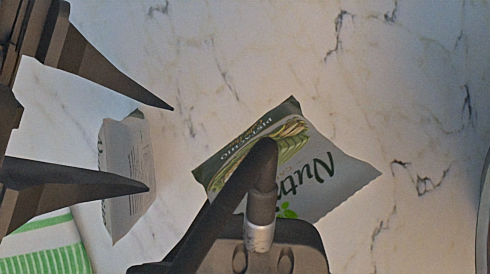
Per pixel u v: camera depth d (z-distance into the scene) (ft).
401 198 2.353
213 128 2.461
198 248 0.892
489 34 2.339
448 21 2.361
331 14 2.421
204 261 1.115
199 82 2.478
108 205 1.932
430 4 2.373
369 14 2.402
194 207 2.456
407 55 2.375
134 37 2.522
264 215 1.067
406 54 2.376
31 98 2.567
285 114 1.680
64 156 2.537
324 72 2.414
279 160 1.477
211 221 0.917
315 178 1.342
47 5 1.403
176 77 2.491
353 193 1.271
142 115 2.382
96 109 2.528
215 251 1.111
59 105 2.550
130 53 2.521
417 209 2.343
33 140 2.557
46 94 2.560
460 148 2.333
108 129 1.933
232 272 1.112
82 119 2.534
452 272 2.314
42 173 1.477
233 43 2.467
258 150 1.002
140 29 2.520
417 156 2.352
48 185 1.428
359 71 2.397
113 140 1.948
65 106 2.546
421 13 2.376
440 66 2.357
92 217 2.509
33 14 1.399
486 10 2.344
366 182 1.272
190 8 2.497
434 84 2.357
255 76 2.449
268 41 2.449
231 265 1.111
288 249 1.100
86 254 2.465
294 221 1.166
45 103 2.558
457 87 2.345
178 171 2.471
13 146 2.568
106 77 1.440
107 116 2.521
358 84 2.395
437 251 2.325
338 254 2.373
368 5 2.404
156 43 2.509
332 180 1.326
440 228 2.328
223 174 1.616
